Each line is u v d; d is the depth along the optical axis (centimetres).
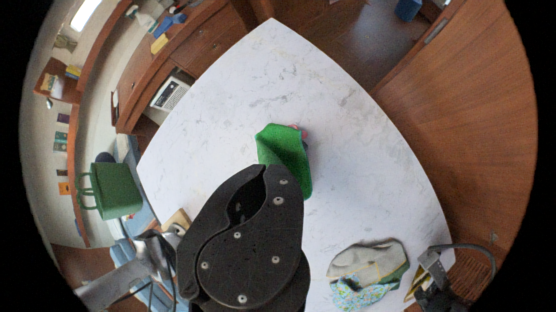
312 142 26.8
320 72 28.2
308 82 28.3
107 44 42.3
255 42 31.9
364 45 113.5
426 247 17.2
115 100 59.0
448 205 26.8
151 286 11.1
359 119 25.7
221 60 32.9
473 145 12.7
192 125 32.0
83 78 30.3
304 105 27.9
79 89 29.8
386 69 107.1
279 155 27.0
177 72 81.7
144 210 58.4
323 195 25.2
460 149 17.5
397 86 30.9
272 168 12.9
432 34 13.4
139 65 58.1
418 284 13.5
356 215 23.4
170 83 73.5
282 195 8.9
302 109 27.9
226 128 30.2
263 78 30.1
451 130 19.1
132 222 60.6
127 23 47.5
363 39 114.3
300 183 25.6
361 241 22.2
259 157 21.0
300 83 28.6
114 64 55.8
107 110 64.2
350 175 24.7
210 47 73.4
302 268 5.2
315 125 27.1
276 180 10.7
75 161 38.1
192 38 60.0
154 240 17.9
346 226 23.4
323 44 120.5
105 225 65.1
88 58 28.3
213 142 30.3
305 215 25.2
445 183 26.9
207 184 29.4
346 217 23.7
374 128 24.9
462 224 17.7
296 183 10.2
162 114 105.2
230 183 10.3
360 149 25.0
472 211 13.0
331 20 122.6
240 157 28.8
